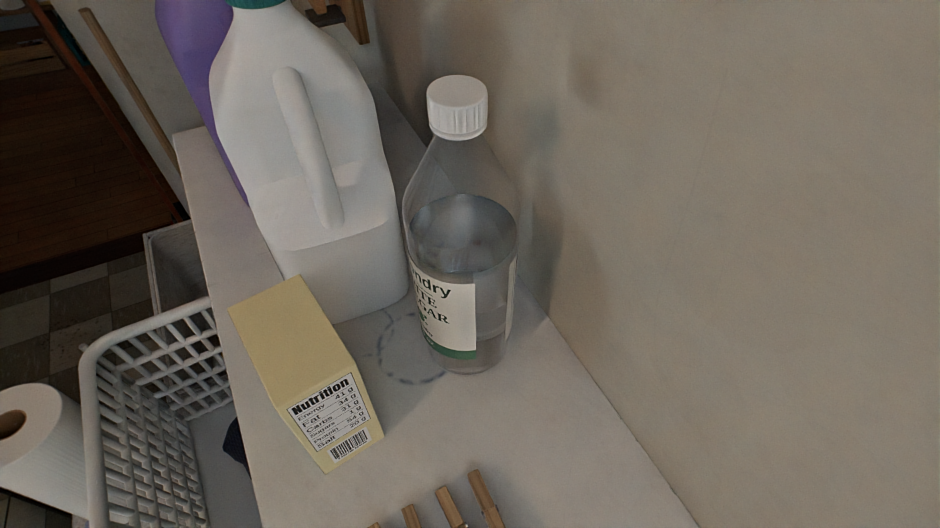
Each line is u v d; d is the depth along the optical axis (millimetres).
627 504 372
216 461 905
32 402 679
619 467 389
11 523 1686
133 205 2625
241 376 431
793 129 191
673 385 329
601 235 341
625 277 333
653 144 263
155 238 1336
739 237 234
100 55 1449
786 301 223
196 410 947
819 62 174
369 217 394
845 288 196
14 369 2032
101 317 2191
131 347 2101
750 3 189
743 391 270
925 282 170
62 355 2073
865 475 220
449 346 395
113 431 722
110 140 2957
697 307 279
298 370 305
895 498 211
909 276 174
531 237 446
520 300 487
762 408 261
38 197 2647
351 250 400
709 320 274
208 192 574
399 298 474
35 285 2292
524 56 346
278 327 324
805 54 177
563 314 444
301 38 321
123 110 1635
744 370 263
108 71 1492
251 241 528
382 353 448
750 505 301
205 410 951
